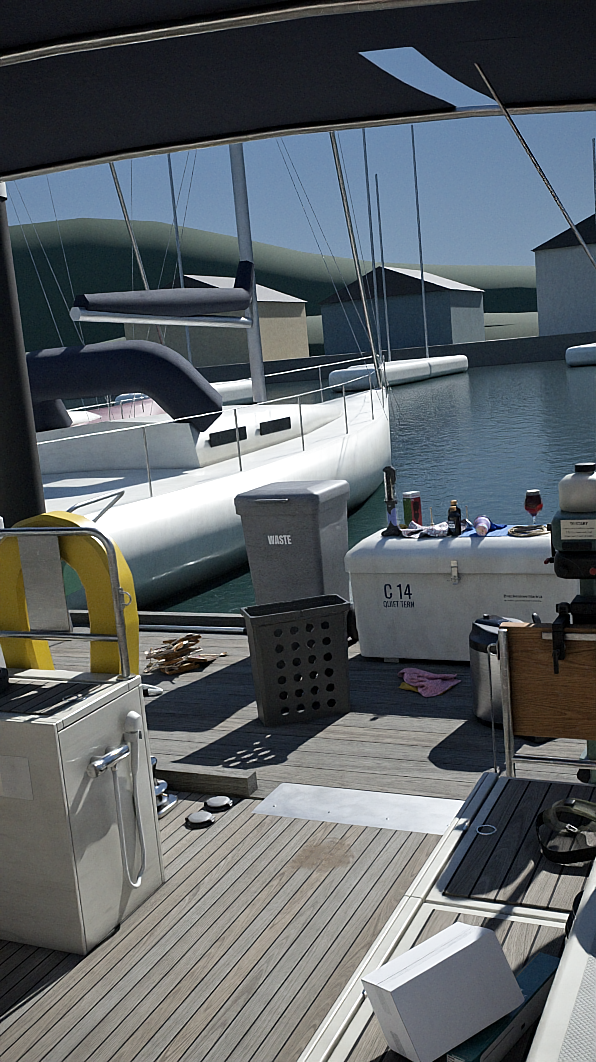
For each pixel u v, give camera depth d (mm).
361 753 4068
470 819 2428
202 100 2173
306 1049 1673
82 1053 2419
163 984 2661
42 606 3168
